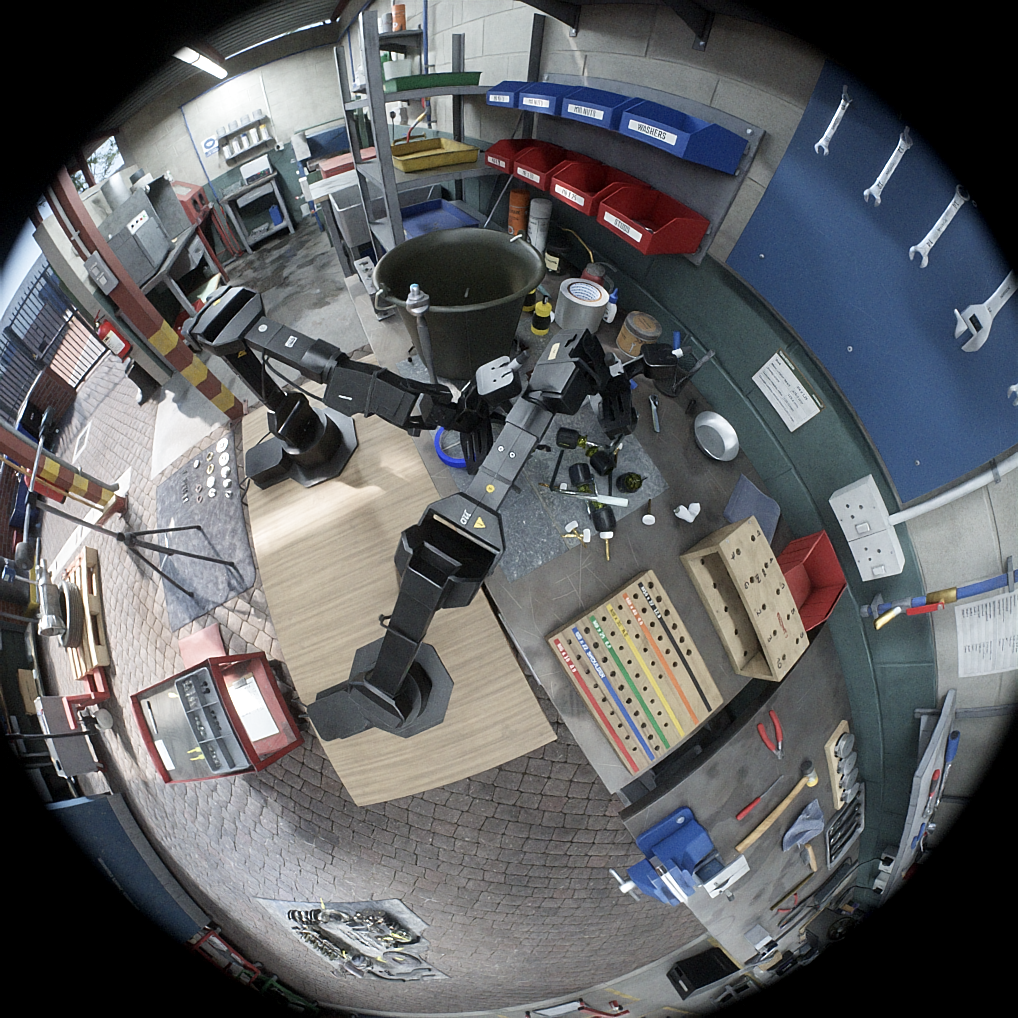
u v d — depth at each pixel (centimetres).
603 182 52.7
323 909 58.7
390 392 34.1
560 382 33.0
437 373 65.3
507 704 53.0
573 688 47.6
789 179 20.2
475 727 51.1
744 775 40.1
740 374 56.9
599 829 99.4
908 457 24.8
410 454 68.7
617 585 53.9
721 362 60.1
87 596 93.7
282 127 132.8
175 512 137.4
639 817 38.3
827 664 48.0
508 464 35.3
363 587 58.7
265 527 61.1
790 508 57.7
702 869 29.7
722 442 64.5
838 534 46.2
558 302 69.5
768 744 41.2
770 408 53.4
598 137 44.1
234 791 86.6
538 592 52.9
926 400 18.5
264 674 105.3
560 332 37.4
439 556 30.8
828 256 23.9
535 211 69.6
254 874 60.5
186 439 155.1
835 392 37.3
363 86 75.8
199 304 168.6
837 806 29.3
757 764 40.7
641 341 66.5
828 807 31.1
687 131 27.4
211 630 116.4
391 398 34.6
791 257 30.2
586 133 45.4
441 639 56.5
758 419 57.8
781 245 30.4
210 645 113.6
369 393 34.0
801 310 34.5
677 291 60.1
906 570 29.4
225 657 83.3
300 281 211.5
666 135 23.6
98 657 83.0
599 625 47.4
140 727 54.5
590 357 36.1
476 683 54.1
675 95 22.2
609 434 42.7
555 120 47.8
